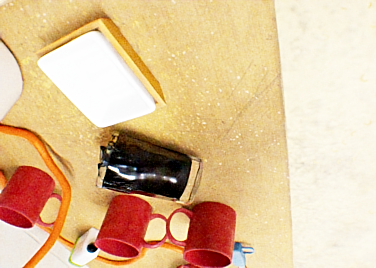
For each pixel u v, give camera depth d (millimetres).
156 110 426
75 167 555
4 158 573
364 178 1746
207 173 509
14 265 719
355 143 1565
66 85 357
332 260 2550
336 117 1465
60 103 443
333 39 1190
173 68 373
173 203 591
